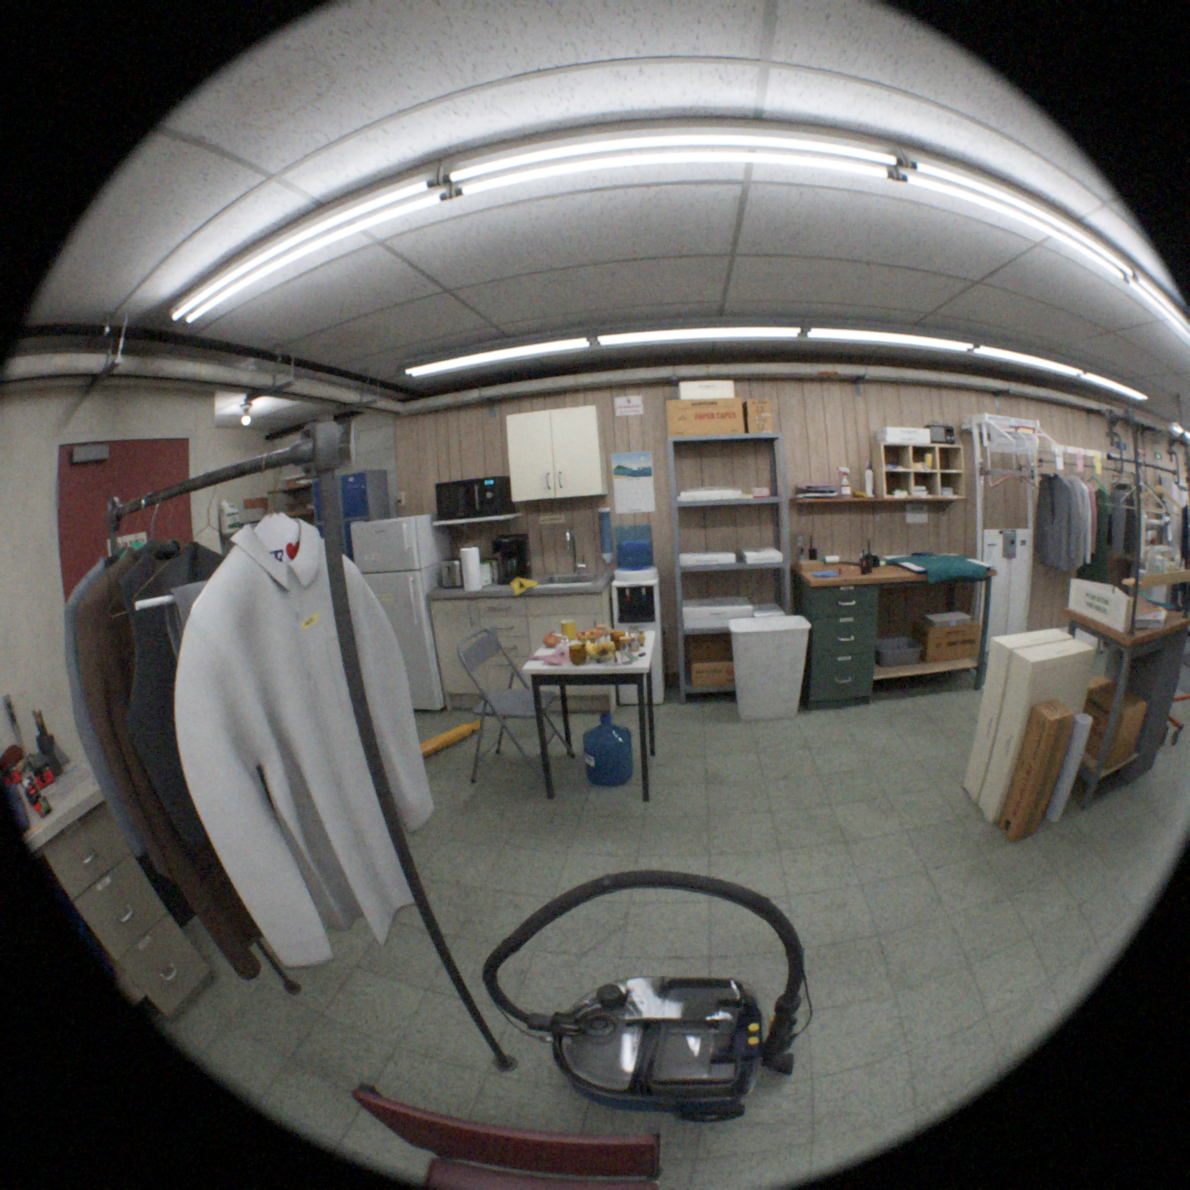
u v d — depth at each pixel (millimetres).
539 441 3559
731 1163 440
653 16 454
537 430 3547
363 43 381
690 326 2605
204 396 1927
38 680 833
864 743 2705
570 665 2386
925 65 366
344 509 3865
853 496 3591
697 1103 644
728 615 3501
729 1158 467
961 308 1991
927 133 679
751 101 764
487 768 2868
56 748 798
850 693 3189
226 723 544
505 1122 669
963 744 2409
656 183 1229
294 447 655
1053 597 3401
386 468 4070
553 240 1611
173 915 1072
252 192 789
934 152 760
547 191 1248
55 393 856
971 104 431
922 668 3171
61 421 948
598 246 1696
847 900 1520
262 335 1886
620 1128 663
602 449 3680
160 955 673
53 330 567
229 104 349
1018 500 3341
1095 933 618
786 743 2877
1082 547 2834
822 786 2359
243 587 597
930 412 3368
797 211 1350
